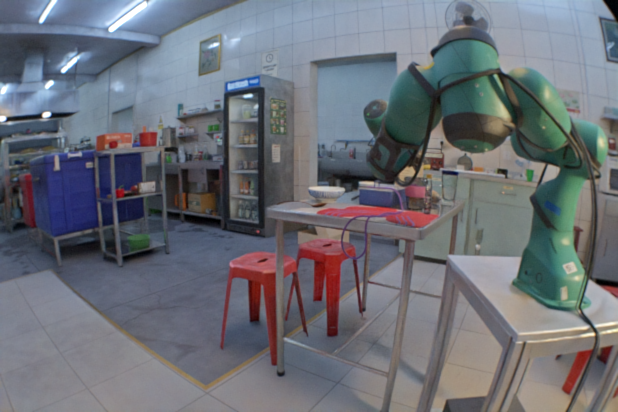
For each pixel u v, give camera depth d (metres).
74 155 2.709
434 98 0.478
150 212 5.384
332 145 6.821
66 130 8.714
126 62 6.193
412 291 1.887
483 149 0.445
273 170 3.894
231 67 4.494
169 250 3.434
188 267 2.925
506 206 2.475
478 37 0.403
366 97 6.340
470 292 0.701
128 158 3.257
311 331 1.878
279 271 1.346
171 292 2.378
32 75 4.364
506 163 2.752
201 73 4.840
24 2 2.614
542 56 2.240
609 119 1.902
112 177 2.680
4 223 4.177
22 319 1.742
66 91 5.030
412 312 2.068
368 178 6.702
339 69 6.528
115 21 4.221
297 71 3.898
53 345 1.526
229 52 4.462
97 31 4.309
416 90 0.495
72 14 3.512
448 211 1.276
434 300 2.227
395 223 1.021
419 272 2.793
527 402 1.094
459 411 0.841
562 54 2.098
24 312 1.839
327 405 1.266
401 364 1.523
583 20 1.812
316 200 1.449
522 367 0.466
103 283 2.478
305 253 1.873
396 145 0.655
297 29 3.756
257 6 4.013
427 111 0.510
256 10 4.037
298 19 3.713
